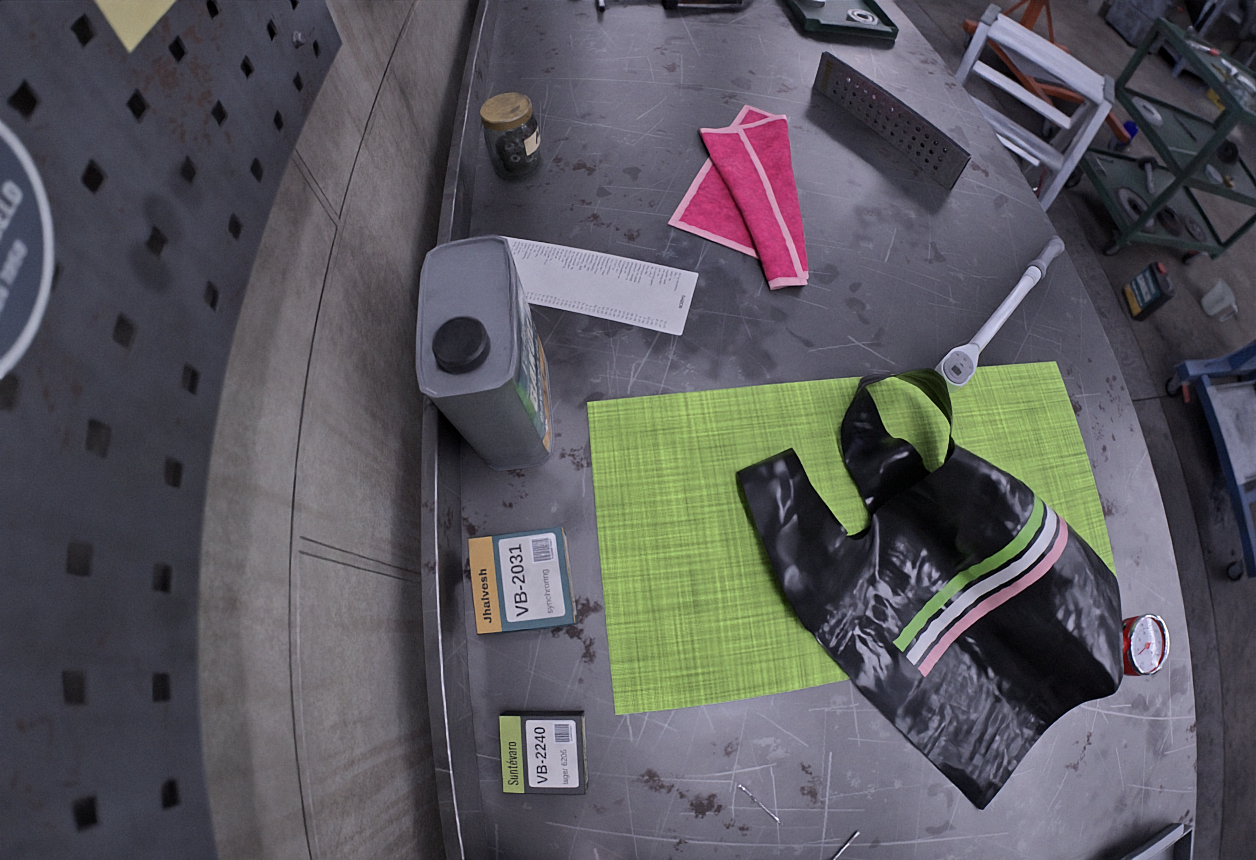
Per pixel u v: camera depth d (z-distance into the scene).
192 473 0.163
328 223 0.318
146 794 0.102
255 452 0.232
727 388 0.478
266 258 0.247
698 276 0.521
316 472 0.291
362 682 0.302
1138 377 1.471
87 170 0.118
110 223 0.119
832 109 0.624
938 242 0.541
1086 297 0.520
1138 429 0.457
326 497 0.300
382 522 0.377
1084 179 1.840
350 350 0.350
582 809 0.355
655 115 0.613
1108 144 1.930
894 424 0.462
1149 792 0.314
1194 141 1.250
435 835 0.343
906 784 0.352
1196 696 1.053
